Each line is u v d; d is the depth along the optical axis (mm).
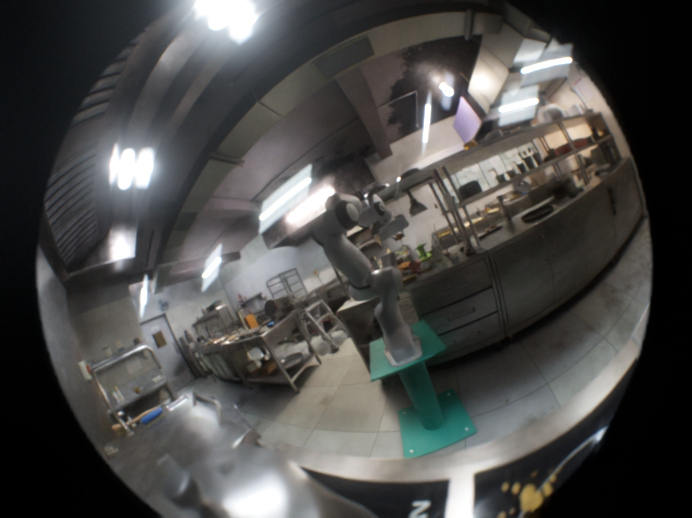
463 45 740
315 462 228
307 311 2763
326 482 173
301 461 235
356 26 526
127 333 1303
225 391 2434
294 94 979
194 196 1440
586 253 571
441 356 1207
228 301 5787
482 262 998
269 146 1893
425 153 2928
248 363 2364
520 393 589
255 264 4948
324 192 2922
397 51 968
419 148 2944
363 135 2526
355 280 704
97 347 685
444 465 136
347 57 761
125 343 1207
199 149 1278
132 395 821
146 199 639
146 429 234
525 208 1783
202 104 833
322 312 4413
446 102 2029
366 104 1567
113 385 686
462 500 60
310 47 673
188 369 3555
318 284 4295
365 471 182
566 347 527
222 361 2549
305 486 78
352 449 863
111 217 676
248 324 2245
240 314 2505
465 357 1237
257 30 222
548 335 752
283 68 776
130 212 814
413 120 2457
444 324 1163
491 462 94
